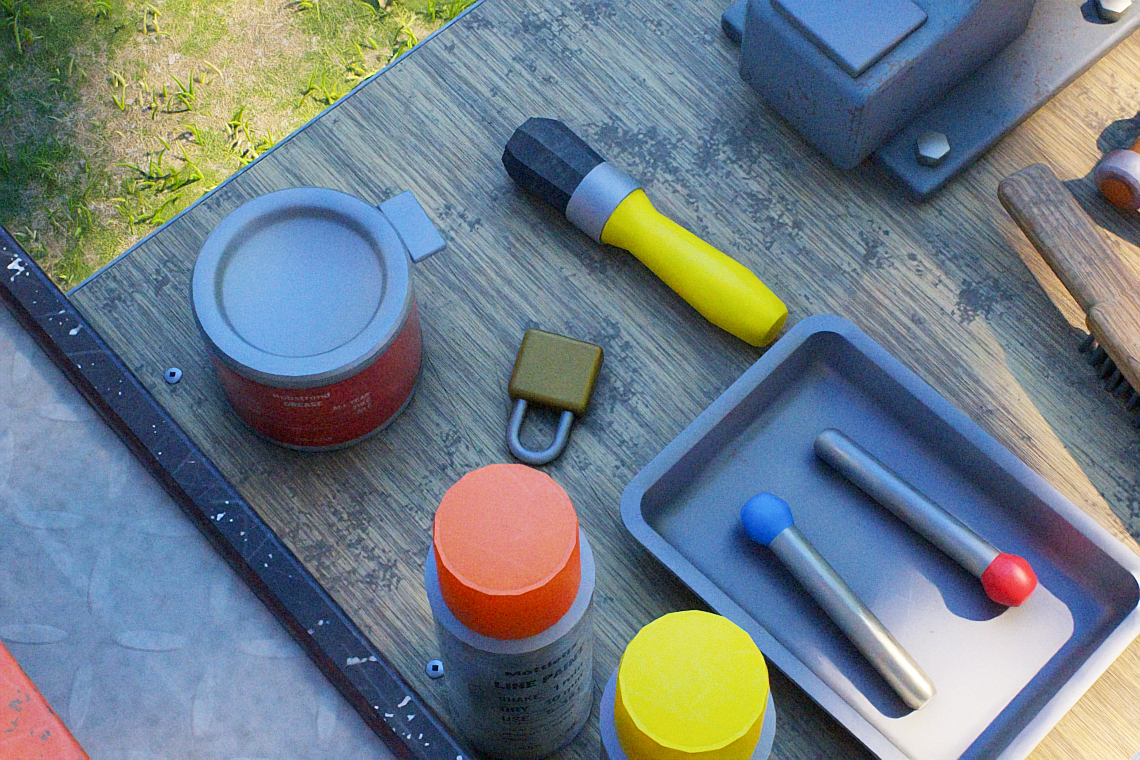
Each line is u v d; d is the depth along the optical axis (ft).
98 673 2.462
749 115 3.504
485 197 3.437
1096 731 3.028
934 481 3.194
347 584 3.137
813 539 3.153
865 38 3.223
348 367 3.010
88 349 2.608
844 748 3.019
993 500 3.163
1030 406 3.261
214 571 2.518
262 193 3.443
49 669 2.465
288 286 3.091
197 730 2.430
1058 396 3.268
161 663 2.467
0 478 2.575
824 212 3.419
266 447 3.238
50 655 2.472
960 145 3.421
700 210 3.423
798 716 3.041
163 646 2.476
